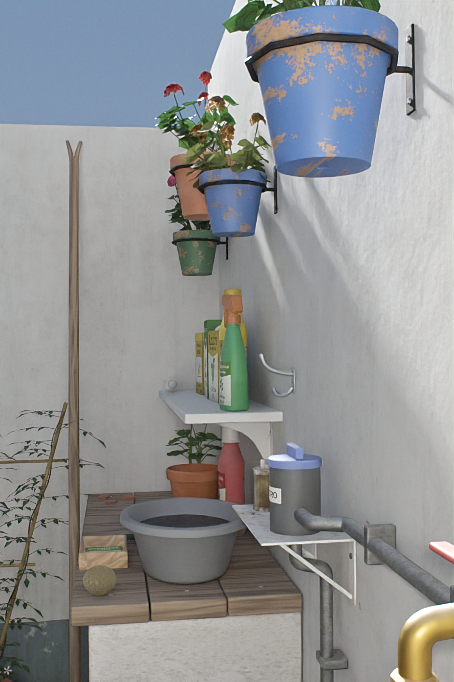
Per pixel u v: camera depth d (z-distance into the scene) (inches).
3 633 91.77
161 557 59.77
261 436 68.95
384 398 40.29
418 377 35.75
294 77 33.17
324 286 51.65
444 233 32.73
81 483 98.78
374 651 41.95
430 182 34.10
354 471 45.45
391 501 39.31
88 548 69.37
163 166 100.51
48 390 98.36
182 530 57.70
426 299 34.73
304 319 57.08
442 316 33.05
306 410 56.81
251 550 70.23
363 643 43.84
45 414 98.26
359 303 44.31
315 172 36.46
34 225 98.17
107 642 55.86
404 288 37.35
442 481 33.19
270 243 68.61
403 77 37.11
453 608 22.07
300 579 59.03
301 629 58.79
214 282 101.40
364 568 43.66
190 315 100.92
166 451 100.40
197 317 101.07
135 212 99.93
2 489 97.35
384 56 34.00
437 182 33.36
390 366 39.38
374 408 41.87
